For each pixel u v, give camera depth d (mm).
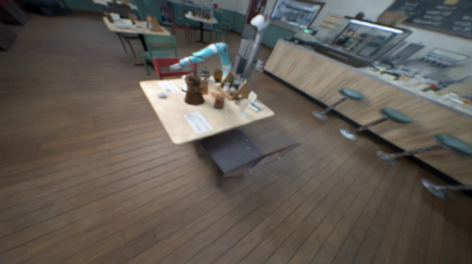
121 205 931
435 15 2419
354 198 1320
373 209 1275
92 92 1683
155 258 785
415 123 1739
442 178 1759
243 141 1047
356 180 1486
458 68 2478
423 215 1333
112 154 1173
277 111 2198
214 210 1017
